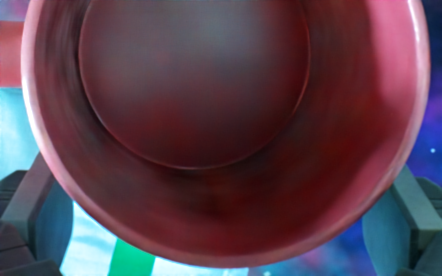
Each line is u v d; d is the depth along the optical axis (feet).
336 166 0.560
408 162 1.051
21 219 0.447
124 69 0.776
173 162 0.776
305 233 0.480
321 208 0.509
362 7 0.581
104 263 1.016
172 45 0.779
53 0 0.512
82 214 1.037
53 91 0.546
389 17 0.525
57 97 0.560
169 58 0.778
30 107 0.467
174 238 0.492
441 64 1.091
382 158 0.491
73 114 0.619
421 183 0.525
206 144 0.775
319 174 0.576
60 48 0.613
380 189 0.473
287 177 0.626
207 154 0.775
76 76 0.734
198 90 0.778
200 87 0.778
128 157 0.725
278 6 0.786
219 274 1.006
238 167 0.749
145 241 0.466
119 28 0.778
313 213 0.509
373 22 0.564
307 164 0.620
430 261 0.395
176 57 0.779
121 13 0.779
